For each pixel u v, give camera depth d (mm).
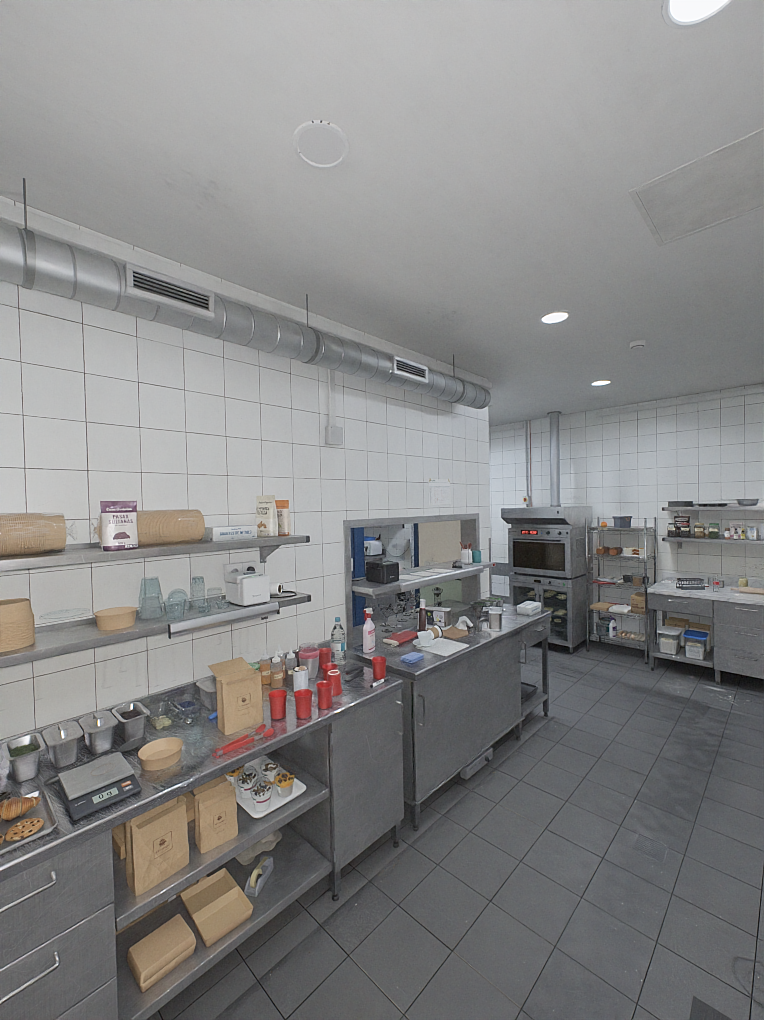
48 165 1454
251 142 1379
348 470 2806
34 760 1505
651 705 3833
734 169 1534
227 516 2212
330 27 1053
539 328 2910
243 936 1661
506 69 1164
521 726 3321
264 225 1787
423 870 2157
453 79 1188
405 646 2822
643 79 1200
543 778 2854
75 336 1747
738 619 4079
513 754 3133
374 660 2349
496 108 1279
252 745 1691
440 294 2408
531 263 2114
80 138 1351
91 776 1437
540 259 2081
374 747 2149
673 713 3681
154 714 1944
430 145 1406
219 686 1818
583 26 1063
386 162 1472
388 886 2071
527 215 1759
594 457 5573
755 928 1832
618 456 5378
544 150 1435
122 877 1509
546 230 1859
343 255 2013
